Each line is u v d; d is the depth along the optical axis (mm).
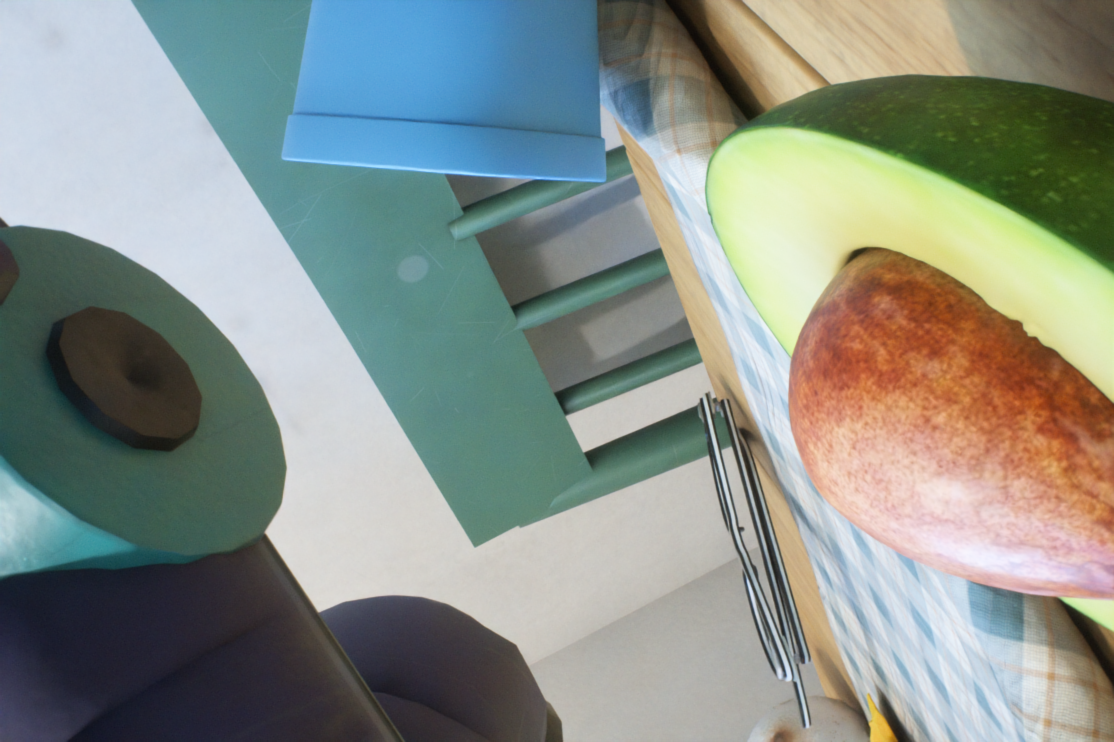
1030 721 280
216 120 568
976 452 137
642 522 940
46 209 647
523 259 763
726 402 585
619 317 815
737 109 330
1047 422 135
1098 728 272
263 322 730
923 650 465
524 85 292
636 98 331
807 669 925
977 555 143
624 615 998
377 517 850
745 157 160
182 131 646
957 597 291
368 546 864
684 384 869
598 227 767
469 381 705
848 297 149
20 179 634
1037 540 138
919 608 436
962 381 138
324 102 302
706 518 960
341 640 66
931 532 144
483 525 759
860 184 143
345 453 808
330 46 300
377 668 64
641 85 329
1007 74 195
